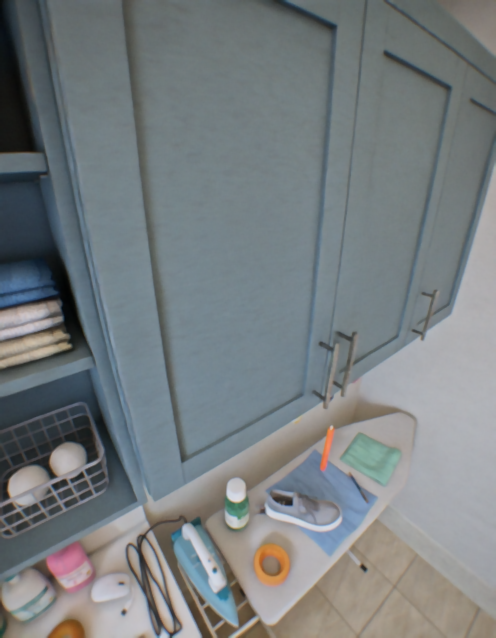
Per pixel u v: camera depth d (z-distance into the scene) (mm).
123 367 355
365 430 1310
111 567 818
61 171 287
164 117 289
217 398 485
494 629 1213
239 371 493
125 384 365
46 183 353
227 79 311
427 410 1328
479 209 923
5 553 429
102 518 489
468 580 1318
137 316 343
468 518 1268
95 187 270
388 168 545
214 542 901
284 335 530
